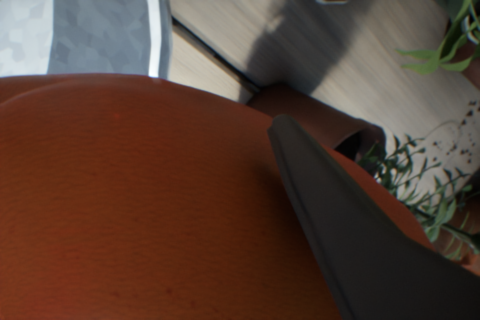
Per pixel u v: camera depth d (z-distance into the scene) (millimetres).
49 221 106
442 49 399
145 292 104
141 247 106
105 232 106
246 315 108
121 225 106
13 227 107
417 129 736
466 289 83
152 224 107
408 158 516
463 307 82
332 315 115
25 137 110
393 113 694
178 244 107
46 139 109
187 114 118
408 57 659
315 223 102
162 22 390
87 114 112
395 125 708
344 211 100
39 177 108
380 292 90
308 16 553
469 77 677
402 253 91
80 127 111
